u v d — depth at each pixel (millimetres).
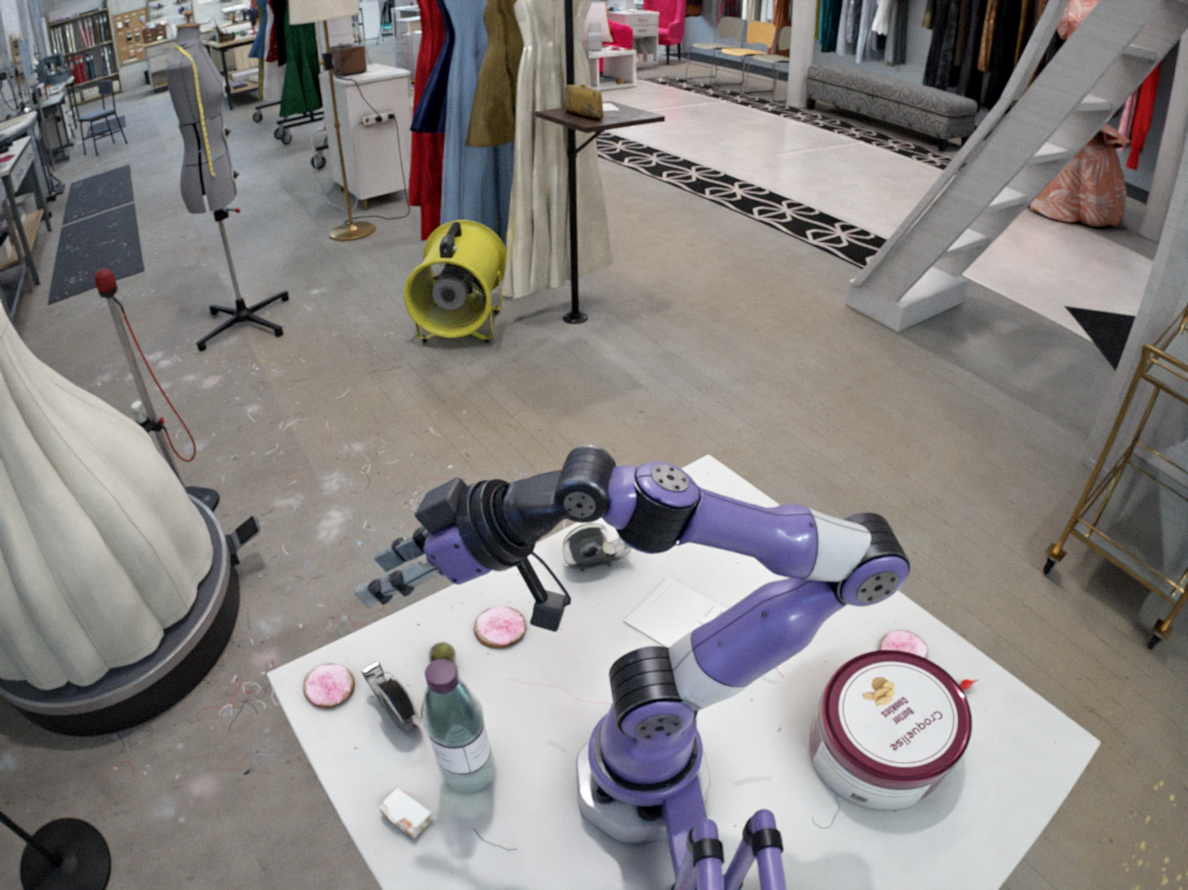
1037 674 1640
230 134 6941
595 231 3163
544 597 573
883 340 3061
